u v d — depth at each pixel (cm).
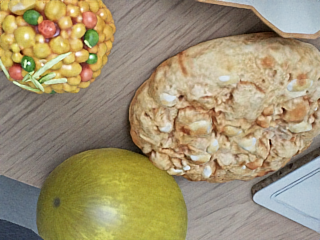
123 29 26.6
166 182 30.5
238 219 39.6
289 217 38.8
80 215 28.0
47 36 22.1
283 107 28.1
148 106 28.3
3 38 22.2
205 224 39.7
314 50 27.8
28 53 22.3
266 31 27.5
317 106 28.9
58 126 30.9
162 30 26.8
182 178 35.5
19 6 22.0
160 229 29.2
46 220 28.9
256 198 36.8
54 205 28.7
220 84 27.0
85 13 22.5
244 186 36.8
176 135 28.8
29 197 84.0
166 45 27.5
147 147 30.2
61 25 22.1
